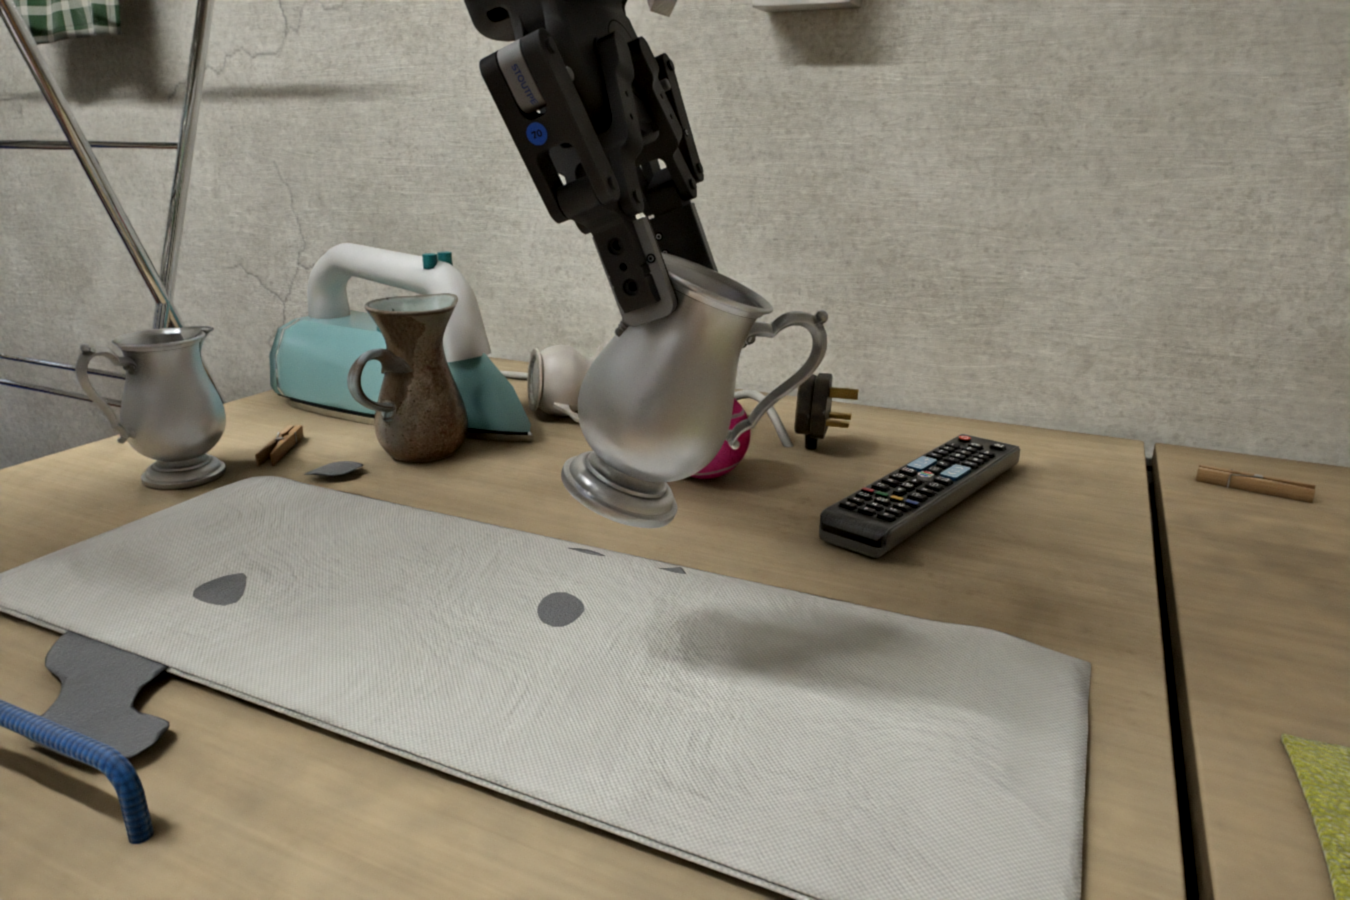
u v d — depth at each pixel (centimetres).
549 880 30.2
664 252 39.4
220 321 120.4
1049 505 61.5
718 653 42.3
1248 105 66.1
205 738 37.1
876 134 77.8
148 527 55.2
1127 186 71.0
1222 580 51.2
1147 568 52.5
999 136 73.8
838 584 50.4
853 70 77.1
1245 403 71.9
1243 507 61.4
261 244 113.0
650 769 34.4
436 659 41.7
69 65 118.2
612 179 30.8
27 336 140.3
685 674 40.7
